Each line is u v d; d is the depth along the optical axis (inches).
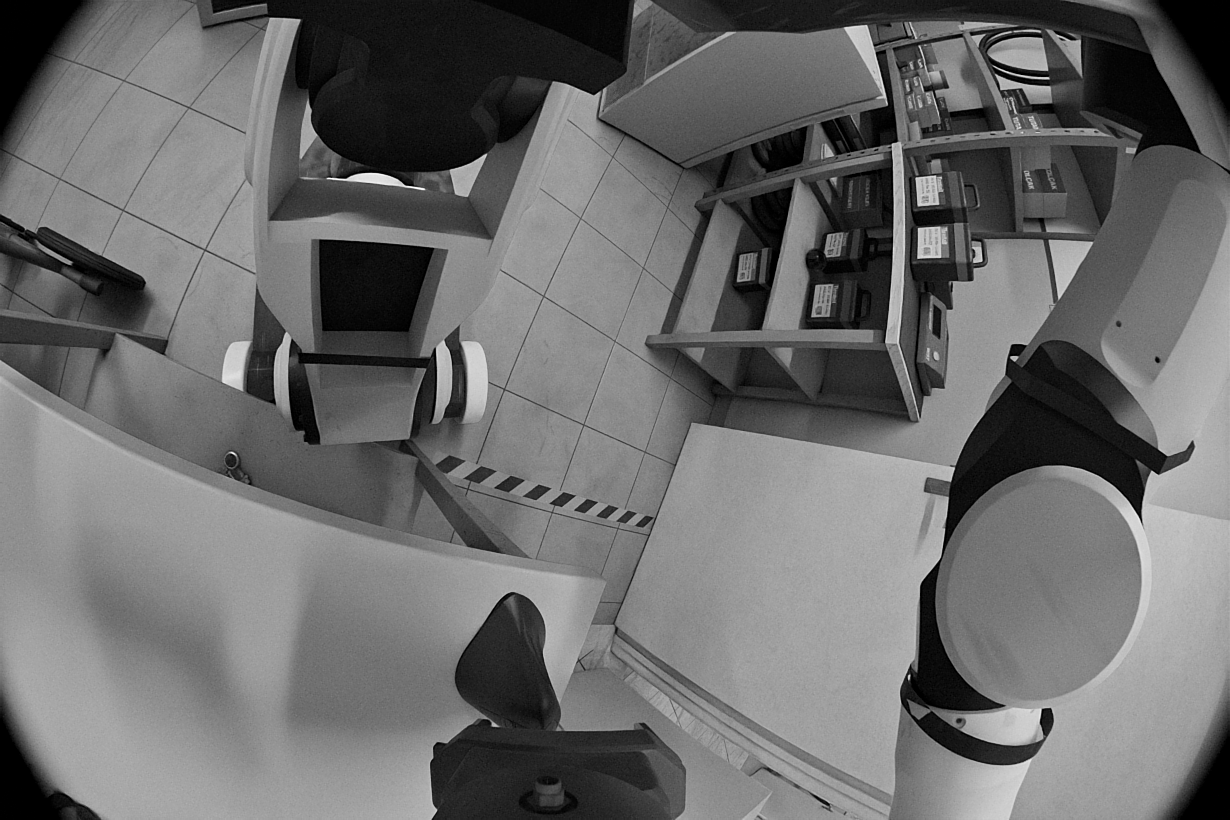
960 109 40.89
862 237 42.80
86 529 2.90
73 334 7.06
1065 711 13.96
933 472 33.90
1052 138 17.89
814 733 31.34
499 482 43.42
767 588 43.24
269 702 5.71
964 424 35.66
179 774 3.31
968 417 35.45
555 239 43.69
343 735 6.93
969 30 24.75
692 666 45.50
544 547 48.34
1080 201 24.47
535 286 43.08
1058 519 2.61
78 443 2.82
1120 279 2.30
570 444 48.99
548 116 6.77
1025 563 2.86
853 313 40.75
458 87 4.51
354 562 7.32
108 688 2.53
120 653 3.08
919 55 35.72
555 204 42.87
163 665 3.91
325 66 3.87
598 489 52.71
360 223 6.65
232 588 5.41
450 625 8.95
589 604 11.88
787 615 40.04
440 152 6.76
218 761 4.33
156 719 3.37
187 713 4.08
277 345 22.50
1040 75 23.28
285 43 3.06
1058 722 13.97
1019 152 22.64
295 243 6.01
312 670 6.57
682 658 47.02
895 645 30.06
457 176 34.95
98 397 10.79
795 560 42.19
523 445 44.89
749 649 41.38
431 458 38.15
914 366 33.82
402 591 8.10
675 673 48.49
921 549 32.13
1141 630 10.82
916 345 34.04
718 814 28.33
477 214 9.60
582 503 51.24
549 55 3.92
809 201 44.99
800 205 43.31
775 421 56.27
